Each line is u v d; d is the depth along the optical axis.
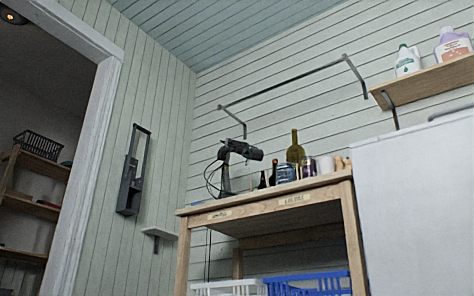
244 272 2.274
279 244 2.168
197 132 3.100
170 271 2.532
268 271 2.179
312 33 2.766
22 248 3.290
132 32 2.890
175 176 2.833
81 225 2.072
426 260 1.043
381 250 1.124
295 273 2.082
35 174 3.569
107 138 2.409
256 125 2.725
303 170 1.639
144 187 2.550
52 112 3.897
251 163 2.607
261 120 2.719
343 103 2.355
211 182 2.758
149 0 2.731
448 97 1.970
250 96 2.421
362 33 2.488
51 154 3.413
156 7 2.786
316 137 2.365
